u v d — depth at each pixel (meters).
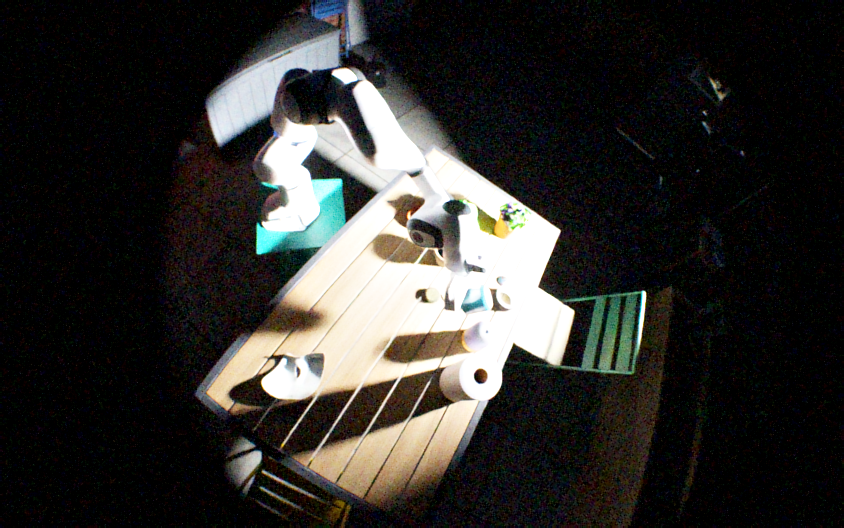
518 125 3.015
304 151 0.824
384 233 1.100
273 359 0.794
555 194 2.733
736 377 2.660
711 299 3.026
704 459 2.073
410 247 1.115
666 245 3.103
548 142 3.080
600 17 4.082
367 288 0.988
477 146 2.623
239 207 1.622
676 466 1.439
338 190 1.192
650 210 3.282
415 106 2.570
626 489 1.322
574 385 1.941
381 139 0.575
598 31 4.296
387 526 1.244
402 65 2.790
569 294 2.267
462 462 1.497
